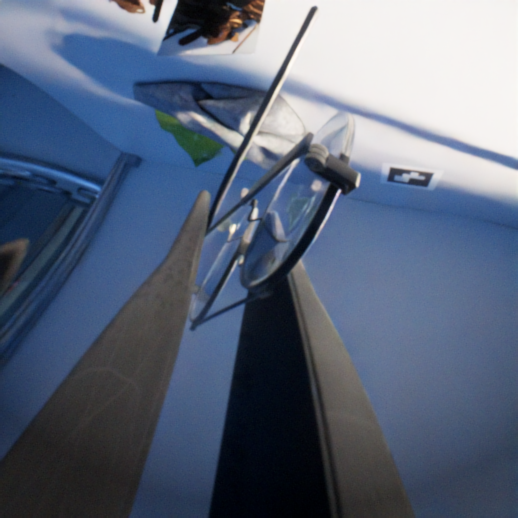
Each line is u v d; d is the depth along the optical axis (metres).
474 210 0.612
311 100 0.432
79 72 0.543
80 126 1.344
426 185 0.566
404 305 0.584
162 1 0.277
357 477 0.052
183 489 0.552
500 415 0.530
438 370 0.544
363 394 0.058
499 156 0.431
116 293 0.692
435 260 0.617
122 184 0.860
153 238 0.750
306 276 0.075
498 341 0.556
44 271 4.279
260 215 0.741
